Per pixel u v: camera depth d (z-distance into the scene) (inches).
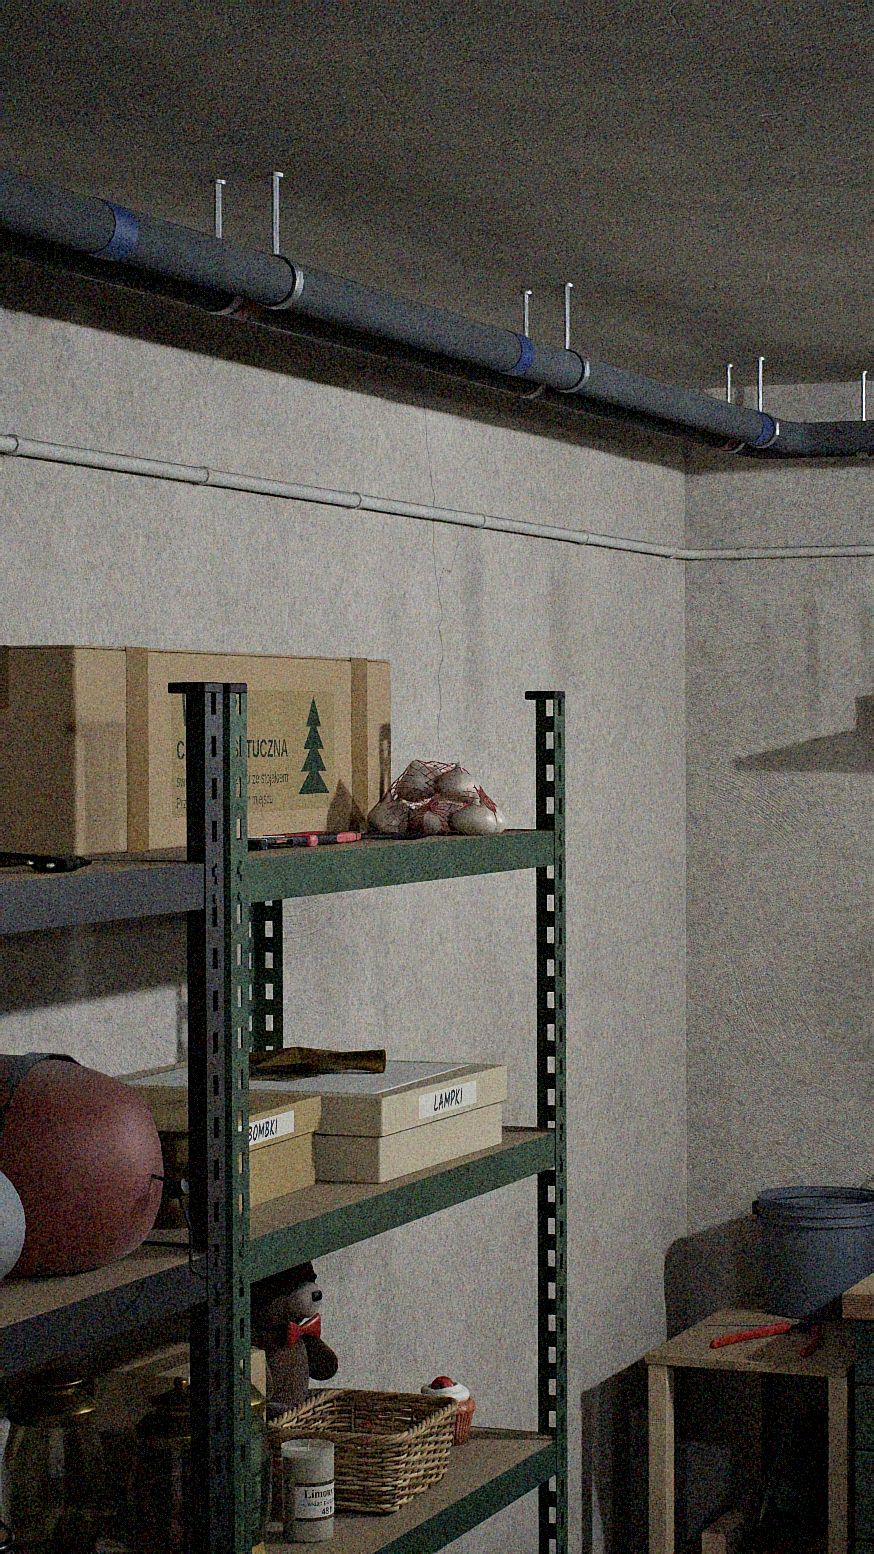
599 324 182.66
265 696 133.10
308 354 159.82
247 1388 114.11
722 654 217.44
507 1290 186.45
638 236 149.76
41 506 134.31
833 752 214.63
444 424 176.96
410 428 172.35
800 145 126.29
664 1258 214.41
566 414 195.78
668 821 215.01
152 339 143.83
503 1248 185.82
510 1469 139.32
